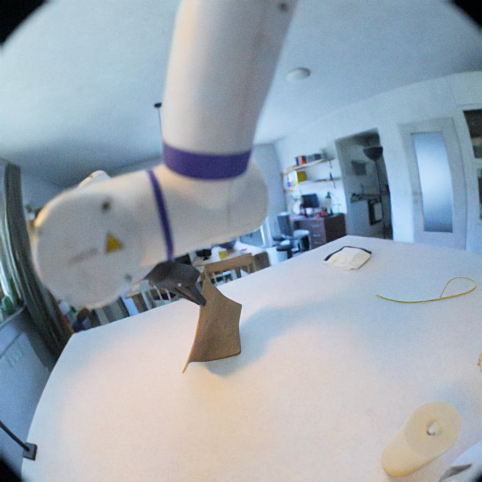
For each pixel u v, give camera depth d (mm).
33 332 1139
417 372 263
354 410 254
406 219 2299
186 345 572
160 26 577
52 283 100
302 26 763
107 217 118
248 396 355
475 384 136
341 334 476
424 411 122
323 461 174
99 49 527
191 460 206
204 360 488
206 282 439
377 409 234
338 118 2702
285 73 1503
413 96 1413
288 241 4579
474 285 385
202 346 514
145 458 195
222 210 188
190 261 1885
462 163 1232
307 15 628
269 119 2864
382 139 2187
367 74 1380
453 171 1380
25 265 1113
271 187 4728
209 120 115
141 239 145
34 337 1123
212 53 77
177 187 160
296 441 228
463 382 164
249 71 92
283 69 1423
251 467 190
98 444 194
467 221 1400
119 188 142
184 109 109
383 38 688
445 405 107
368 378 312
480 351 183
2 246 937
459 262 553
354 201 3517
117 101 1250
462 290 404
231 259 1471
